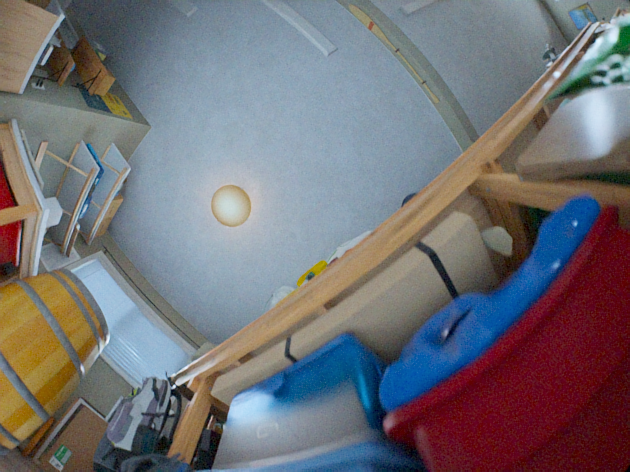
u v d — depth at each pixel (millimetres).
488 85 1766
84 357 635
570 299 158
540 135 381
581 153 200
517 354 180
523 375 154
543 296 192
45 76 646
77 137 1126
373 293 590
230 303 2508
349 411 337
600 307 110
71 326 609
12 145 470
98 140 1383
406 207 723
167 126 1947
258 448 370
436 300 576
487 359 200
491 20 1456
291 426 386
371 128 1981
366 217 2224
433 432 183
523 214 724
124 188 2118
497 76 1715
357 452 229
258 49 1748
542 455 66
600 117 166
